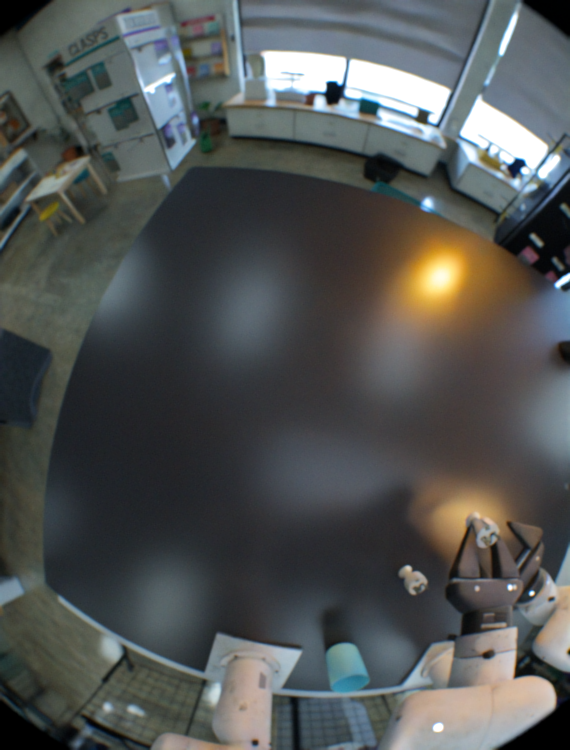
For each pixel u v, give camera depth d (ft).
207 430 1.319
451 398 1.367
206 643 0.938
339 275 1.570
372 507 1.213
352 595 1.064
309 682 0.828
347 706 1.919
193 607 1.025
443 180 6.065
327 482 1.254
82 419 1.313
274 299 1.519
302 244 1.635
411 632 0.942
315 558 1.138
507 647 0.218
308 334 1.462
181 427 1.321
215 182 1.840
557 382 1.392
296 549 1.154
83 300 4.730
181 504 1.209
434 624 0.944
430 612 0.983
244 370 1.406
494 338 1.478
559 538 1.010
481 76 2.223
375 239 1.664
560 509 1.094
